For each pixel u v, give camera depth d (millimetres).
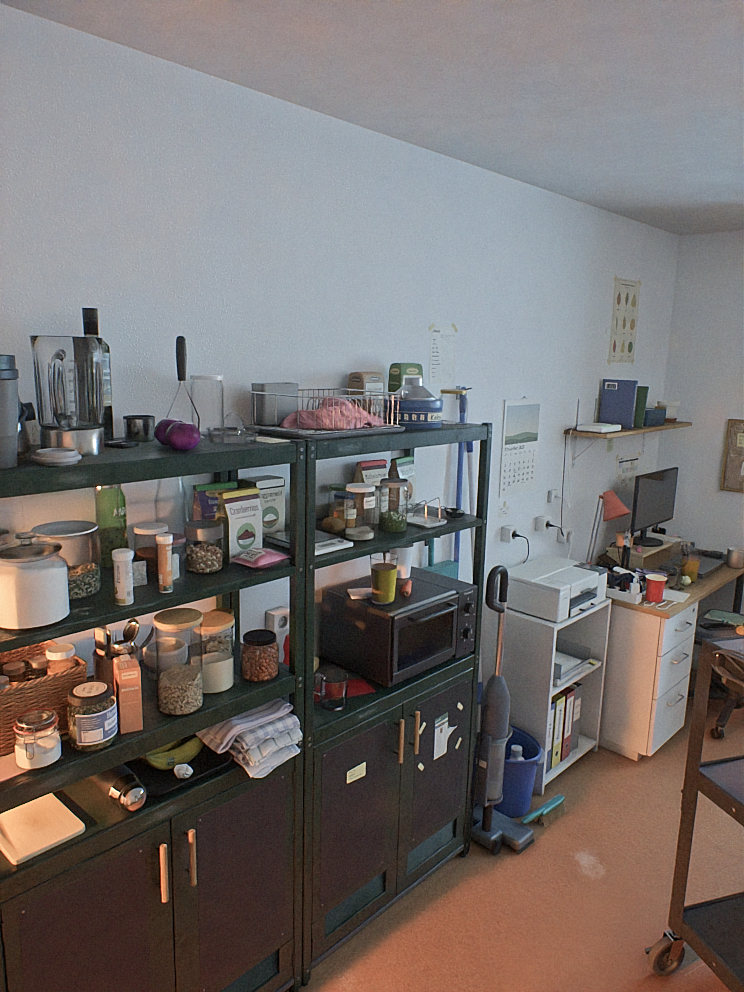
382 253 2377
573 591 2965
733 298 3896
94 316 1598
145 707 1681
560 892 2477
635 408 3610
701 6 1411
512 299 2957
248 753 1771
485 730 2593
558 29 1526
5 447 1300
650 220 3623
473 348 2816
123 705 1554
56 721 1441
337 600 2299
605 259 3472
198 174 1854
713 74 1746
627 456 3988
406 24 1522
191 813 1687
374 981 2108
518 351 3047
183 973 1743
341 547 1962
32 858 1442
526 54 1658
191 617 1640
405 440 2040
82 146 1635
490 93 1913
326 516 2373
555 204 3083
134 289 1776
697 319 4037
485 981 2118
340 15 1489
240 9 1474
